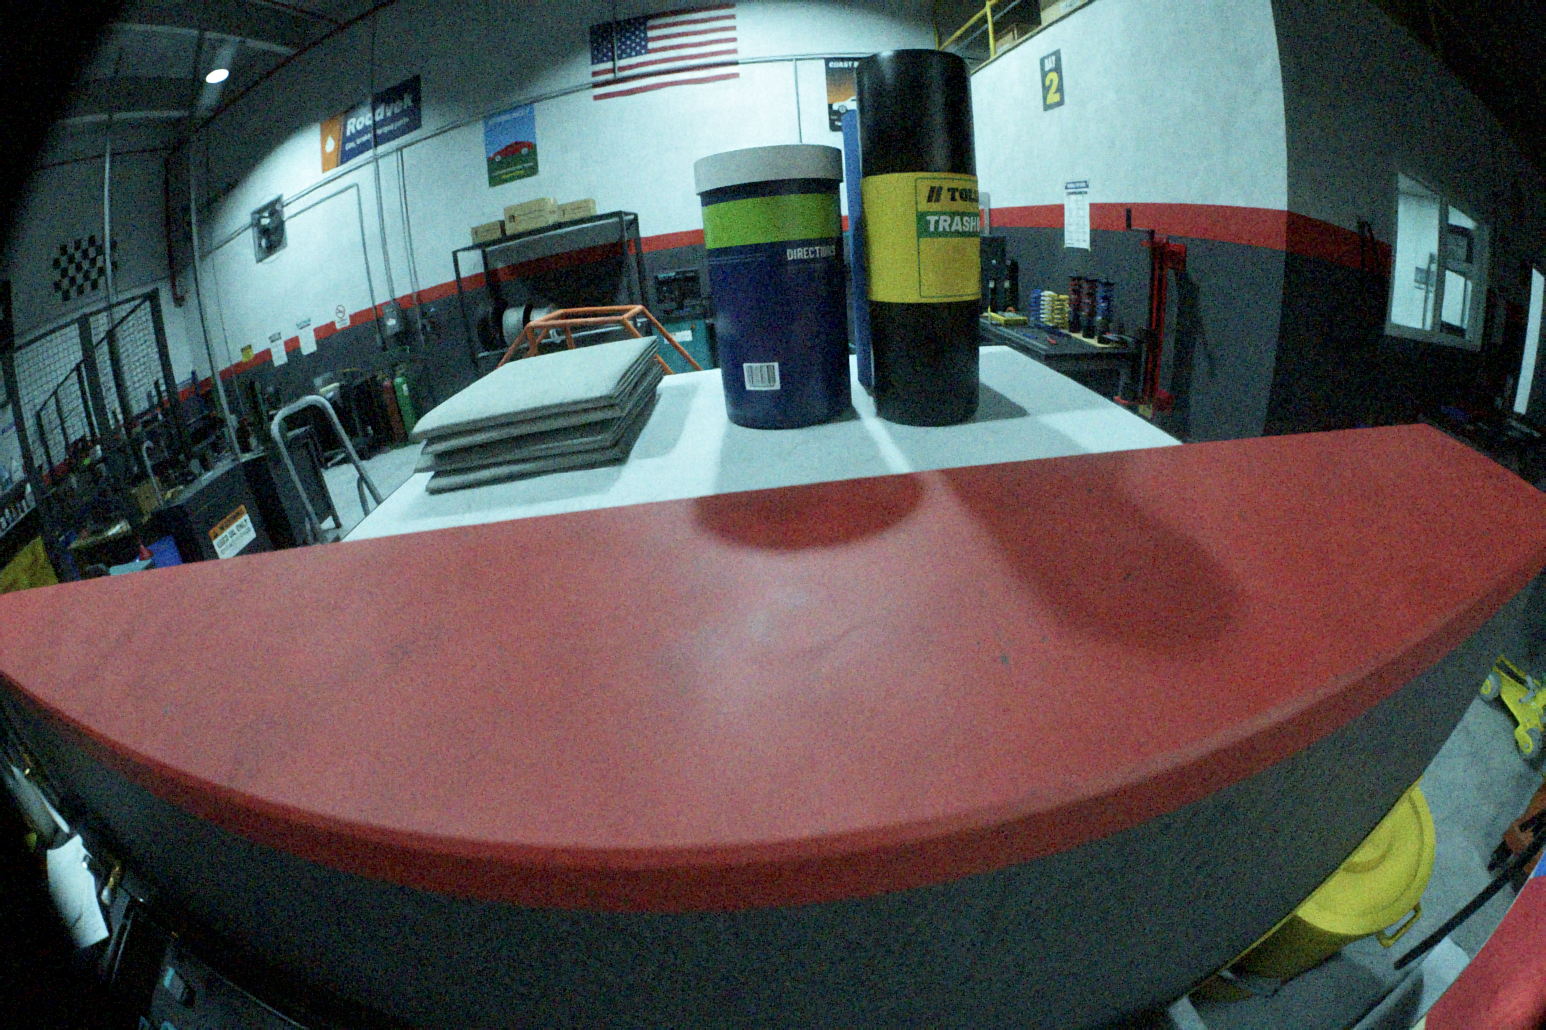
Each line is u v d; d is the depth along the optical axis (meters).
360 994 0.293
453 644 0.203
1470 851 0.725
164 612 0.207
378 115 3.845
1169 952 0.349
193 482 2.212
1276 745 0.151
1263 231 1.617
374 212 4.366
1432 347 1.807
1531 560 0.173
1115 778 0.137
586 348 0.586
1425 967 0.439
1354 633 0.163
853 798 0.141
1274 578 0.204
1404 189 3.359
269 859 0.149
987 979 0.255
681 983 0.204
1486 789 0.866
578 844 0.126
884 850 0.132
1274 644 0.169
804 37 4.386
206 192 3.370
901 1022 0.291
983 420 0.464
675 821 0.135
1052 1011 0.380
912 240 0.387
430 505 0.389
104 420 1.339
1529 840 0.501
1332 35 1.098
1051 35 2.590
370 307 4.834
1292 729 0.148
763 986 0.213
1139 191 2.333
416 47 3.592
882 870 0.137
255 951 0.298
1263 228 1.612
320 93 3.446
